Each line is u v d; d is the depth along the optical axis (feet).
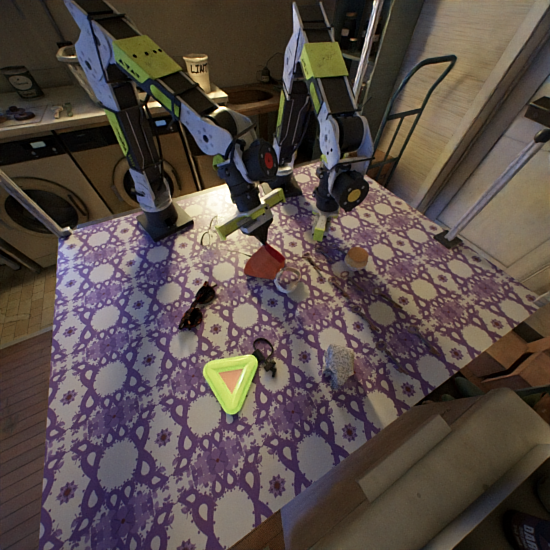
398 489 1.315
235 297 1.846
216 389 1.416
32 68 4.670
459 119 4.307
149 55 1.143
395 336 1.657
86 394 1.414
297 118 1.938
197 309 1.749
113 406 1.376
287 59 1.560
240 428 1.314
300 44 1.334
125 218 2.427
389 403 1.397
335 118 1.335
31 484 3.339
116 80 1.311
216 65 6.042
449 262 2.090
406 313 1.771
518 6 3.230
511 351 3.927
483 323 1.725
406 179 5.700
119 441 1.273
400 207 2.580
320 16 1.351
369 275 1.992
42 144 4.063
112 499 1.133
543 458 1.283
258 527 3.098
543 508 1.262
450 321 1.732
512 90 3.888
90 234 2.275
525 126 3.913
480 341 1.639
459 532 1.128
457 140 4.416
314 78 1.274
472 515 1.182
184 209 2.527
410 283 1.944
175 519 1.093
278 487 1.165
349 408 1.379
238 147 1.234
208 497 1.140
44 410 3.903
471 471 1.358
